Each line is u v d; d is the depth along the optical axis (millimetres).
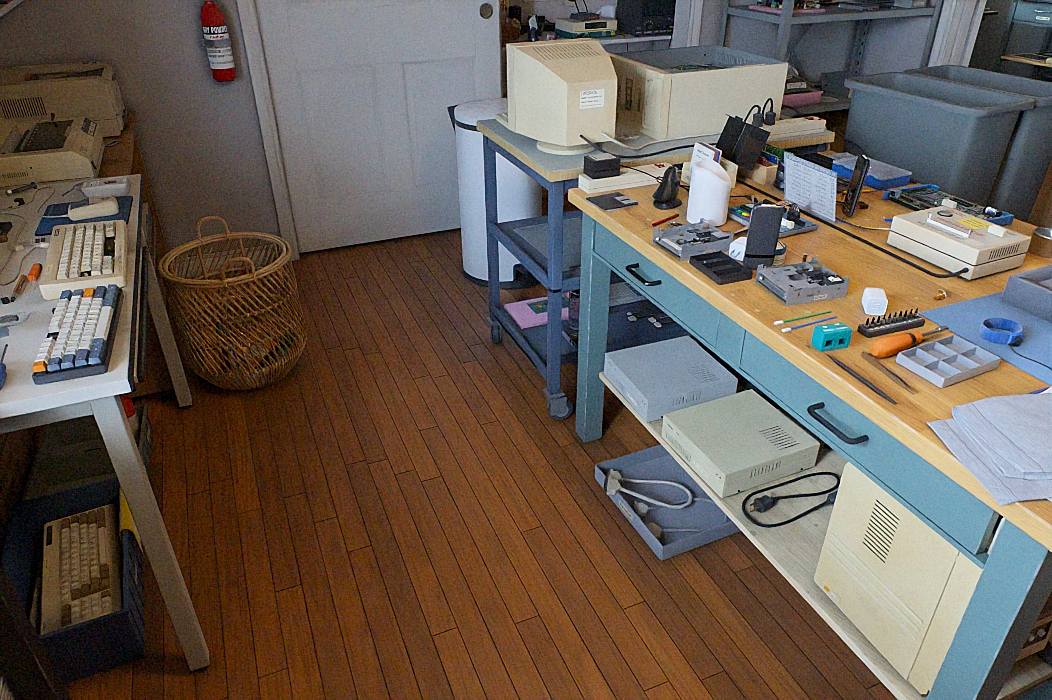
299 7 2926
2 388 1150
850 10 3450
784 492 1683
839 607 1390
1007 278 1435
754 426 1775
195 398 2426
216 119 2969
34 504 1803
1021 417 995
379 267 3294
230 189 3116
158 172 2976
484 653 1601
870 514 1264
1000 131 2223
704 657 1592
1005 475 926
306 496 2025
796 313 1314
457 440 2235
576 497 2021
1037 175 2437
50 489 2046
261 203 3193
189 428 2288
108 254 1542
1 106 2361
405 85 3231
